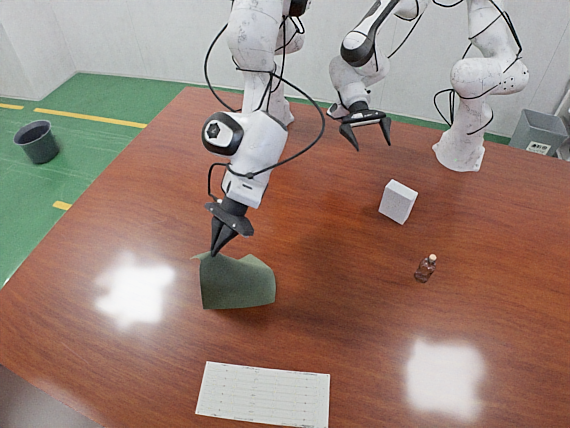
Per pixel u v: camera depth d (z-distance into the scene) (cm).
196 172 115.6
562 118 232.5
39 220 205.6
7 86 308.7
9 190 224.8
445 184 110.7
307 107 141.4
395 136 128.0
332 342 77.0
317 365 73.6
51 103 303.9
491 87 91.1
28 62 285.8
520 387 67.7
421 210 103.3
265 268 85.1
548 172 114.8
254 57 69.7
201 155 121.6
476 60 89.5
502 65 89.0
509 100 238.6
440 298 83.6
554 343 73.7
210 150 69.9
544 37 197.8
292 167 116.7
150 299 84.4
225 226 71.1
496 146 124.5
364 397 68.7
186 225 100.4
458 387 68.9
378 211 103.2
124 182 113.0
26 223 204.0
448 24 215.1
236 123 67.1
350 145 124.4
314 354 75.2
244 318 81.2
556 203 104.5
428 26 220.6
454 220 100.4
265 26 66.2
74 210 104.8
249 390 70.0
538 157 120.4
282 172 115.1
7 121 287.3
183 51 294.2
